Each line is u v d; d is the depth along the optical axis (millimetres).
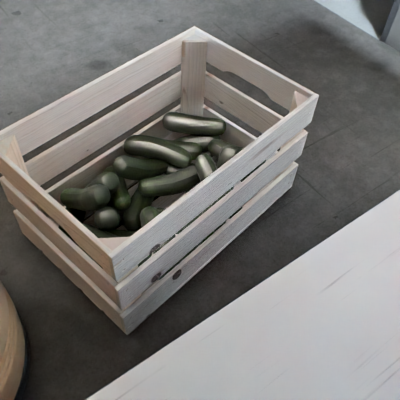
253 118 1037
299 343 626
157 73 994
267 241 1003
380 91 1345
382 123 1259
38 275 927
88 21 1496
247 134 1085
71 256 798
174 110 1124
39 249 964
